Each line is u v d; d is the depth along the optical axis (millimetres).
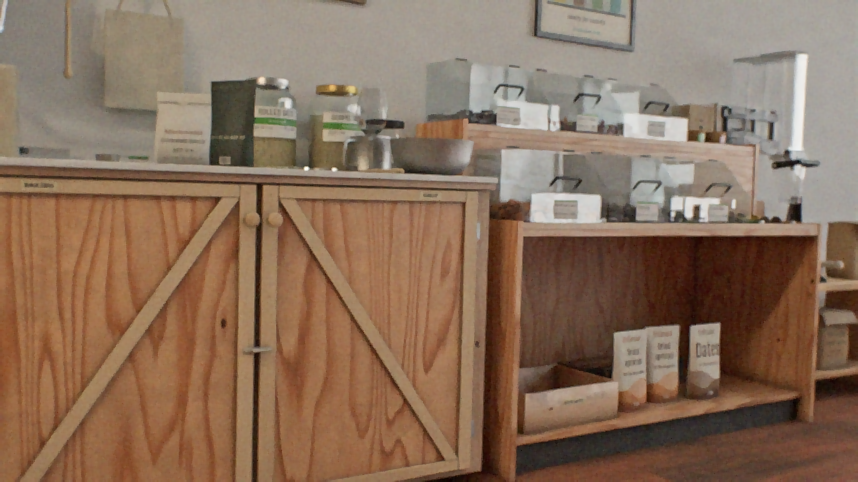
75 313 1621
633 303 3121
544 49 2863
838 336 3209
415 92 2605
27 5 2022
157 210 1692
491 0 2736
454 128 2405
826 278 3255
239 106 1804
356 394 1956
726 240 3158
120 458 1682
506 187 2239
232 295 1785
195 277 1741
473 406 2151
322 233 1887
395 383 2011
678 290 3245
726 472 2315
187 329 1738
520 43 2808
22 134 2032
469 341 2108
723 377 3089
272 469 1848
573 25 2913
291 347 1863
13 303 1563
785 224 2743
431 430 2064
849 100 3807
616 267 3064
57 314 1604
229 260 1777
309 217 1868
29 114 2038
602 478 2238
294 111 2244
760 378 3034
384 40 2537
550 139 2543
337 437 1937
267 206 1806
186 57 2228
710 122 3139
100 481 1664
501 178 2455
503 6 2763
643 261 3136
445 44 2653
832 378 3544
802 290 2889
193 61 2239
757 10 3436
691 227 2506
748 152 3032
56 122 2070
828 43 3700
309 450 1901
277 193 1816
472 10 2699
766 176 3528
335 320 1917
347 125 2305
